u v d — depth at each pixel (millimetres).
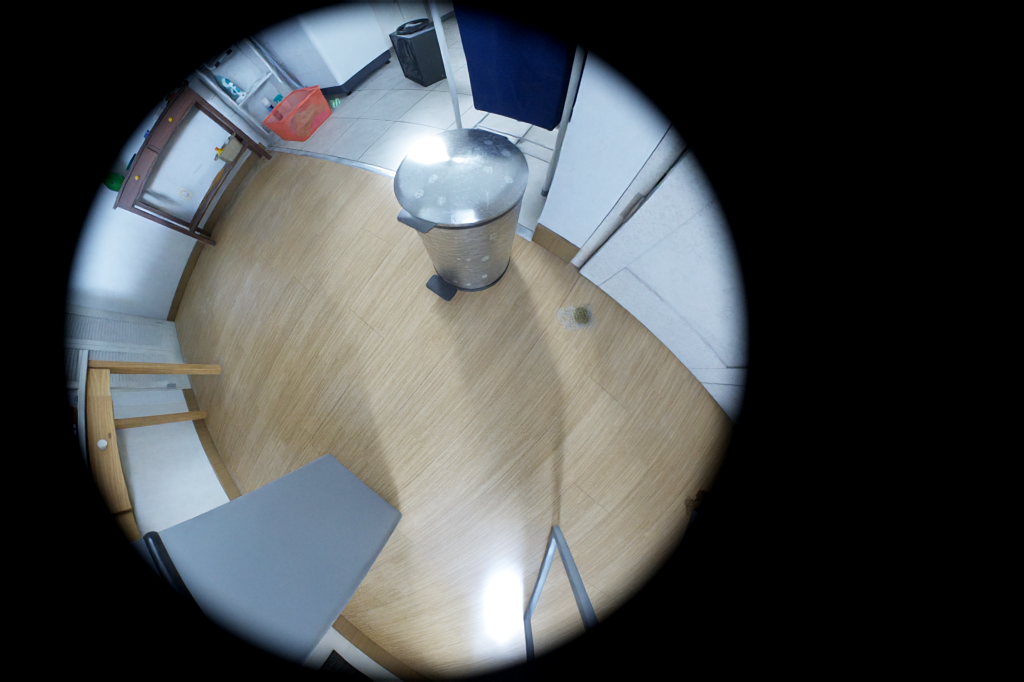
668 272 271
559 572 426
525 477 527
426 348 672
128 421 659
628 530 374
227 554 249
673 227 199
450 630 495
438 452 624
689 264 217
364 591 642
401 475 654
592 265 453
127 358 915
